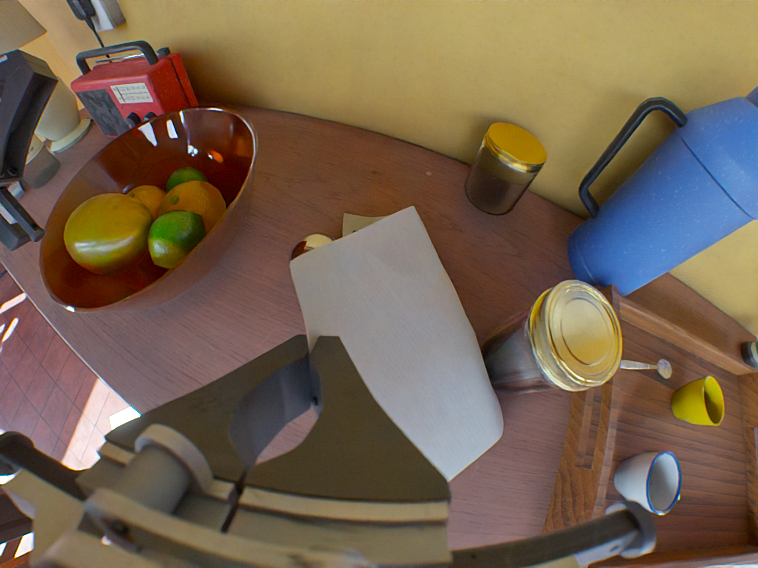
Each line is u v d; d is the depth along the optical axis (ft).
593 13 0.468
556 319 0.488
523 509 0.612
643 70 0.520
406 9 0.680
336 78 1.018
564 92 0.729
